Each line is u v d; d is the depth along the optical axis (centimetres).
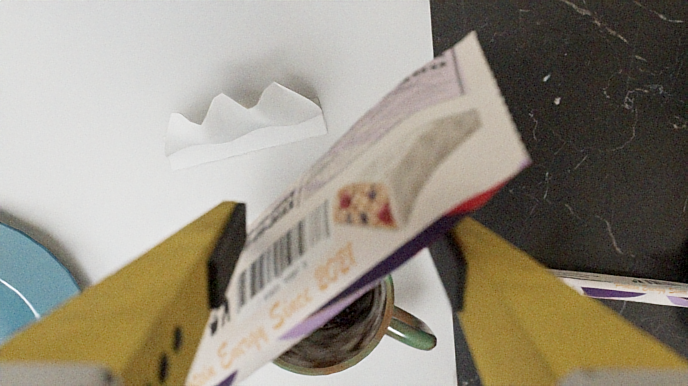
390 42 40.1
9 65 38.9
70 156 38.9
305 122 39.3
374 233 9.6
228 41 39.6
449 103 10.2
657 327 40.2
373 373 39.6
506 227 39.8
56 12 39.1
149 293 7.6
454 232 10.7
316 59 39.8
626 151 40.3
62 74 39.0
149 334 6.5
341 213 10.4
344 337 34.3
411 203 9.2
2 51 38.9
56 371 5.2
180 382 8.0
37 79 38.9
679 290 36.1
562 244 40.0
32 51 38.9
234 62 39.6
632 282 36.5
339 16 40.0
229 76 39.5
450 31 39.9
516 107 40.0
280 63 39.7
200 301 9.1
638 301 36.8
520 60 40.1
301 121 38.5
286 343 11.1
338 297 10.3
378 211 9.6
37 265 37.3
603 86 40.4
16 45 38.9
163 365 7.0
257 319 11.1
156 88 39.3
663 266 40.3
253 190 39.5
